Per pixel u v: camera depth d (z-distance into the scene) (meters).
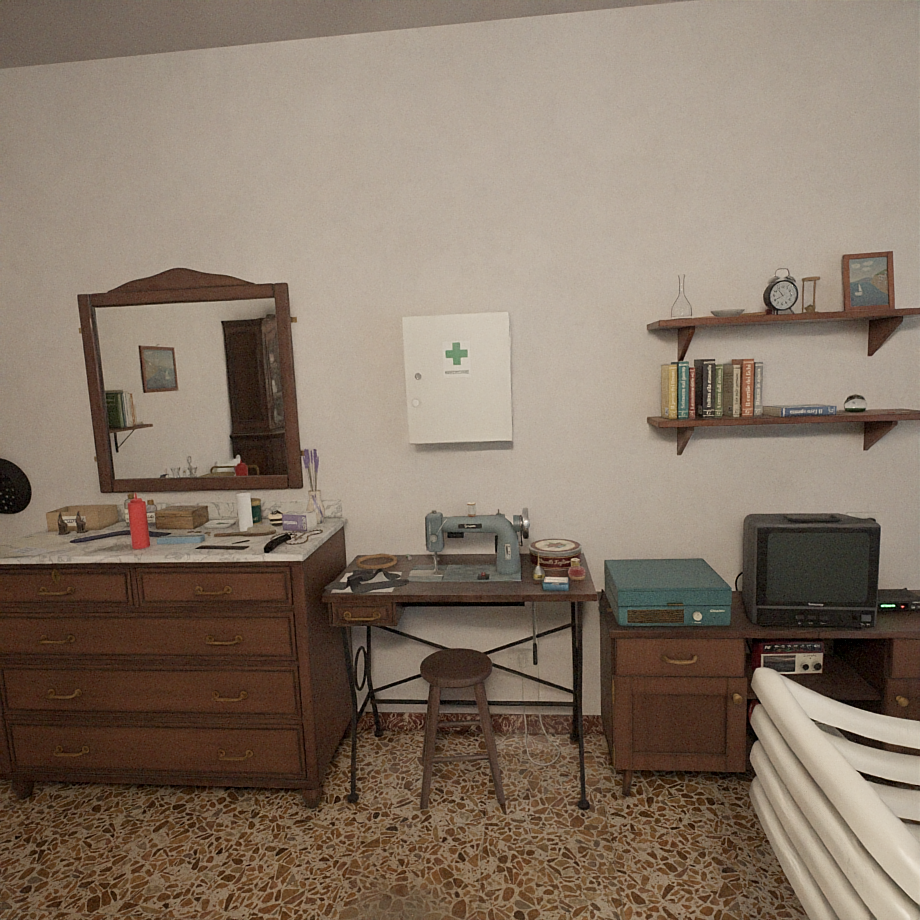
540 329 2.378
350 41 2.303
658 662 2.069
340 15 2.176
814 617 2.001
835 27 2.143
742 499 2.391
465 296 2.389
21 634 2.199
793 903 1.739
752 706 2.264
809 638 2.180
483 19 2.238
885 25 2.127
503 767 2.382
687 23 2.186
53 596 2.166
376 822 2.119
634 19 2.200
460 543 2.525
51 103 2.443
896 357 2.268
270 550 2.072
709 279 2.294
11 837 2.119
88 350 2.531
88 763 2.245
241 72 2.357
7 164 2.494
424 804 2.172
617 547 2.464
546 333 2.378
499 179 2.318
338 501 2.517
